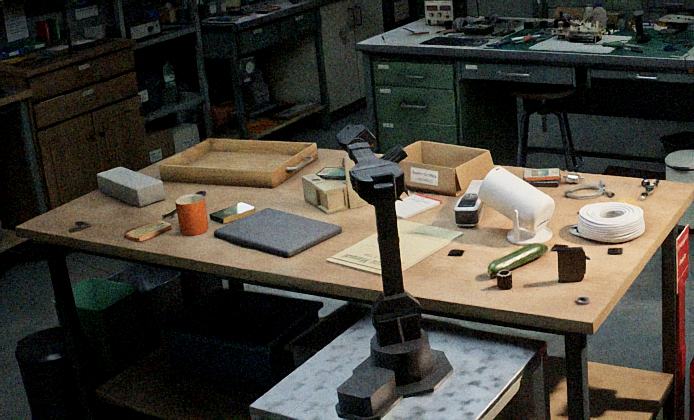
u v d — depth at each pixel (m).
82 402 2.914
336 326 3.123
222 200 2.901
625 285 2.336
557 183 2.940
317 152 3.326
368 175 1.994
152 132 5.230
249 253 2.522
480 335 2.280
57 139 4.368
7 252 4.552
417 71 4.753
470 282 2.339
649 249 2.504
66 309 2.812
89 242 2.612
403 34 4.978
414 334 2.092
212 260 2.481
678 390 2.818
